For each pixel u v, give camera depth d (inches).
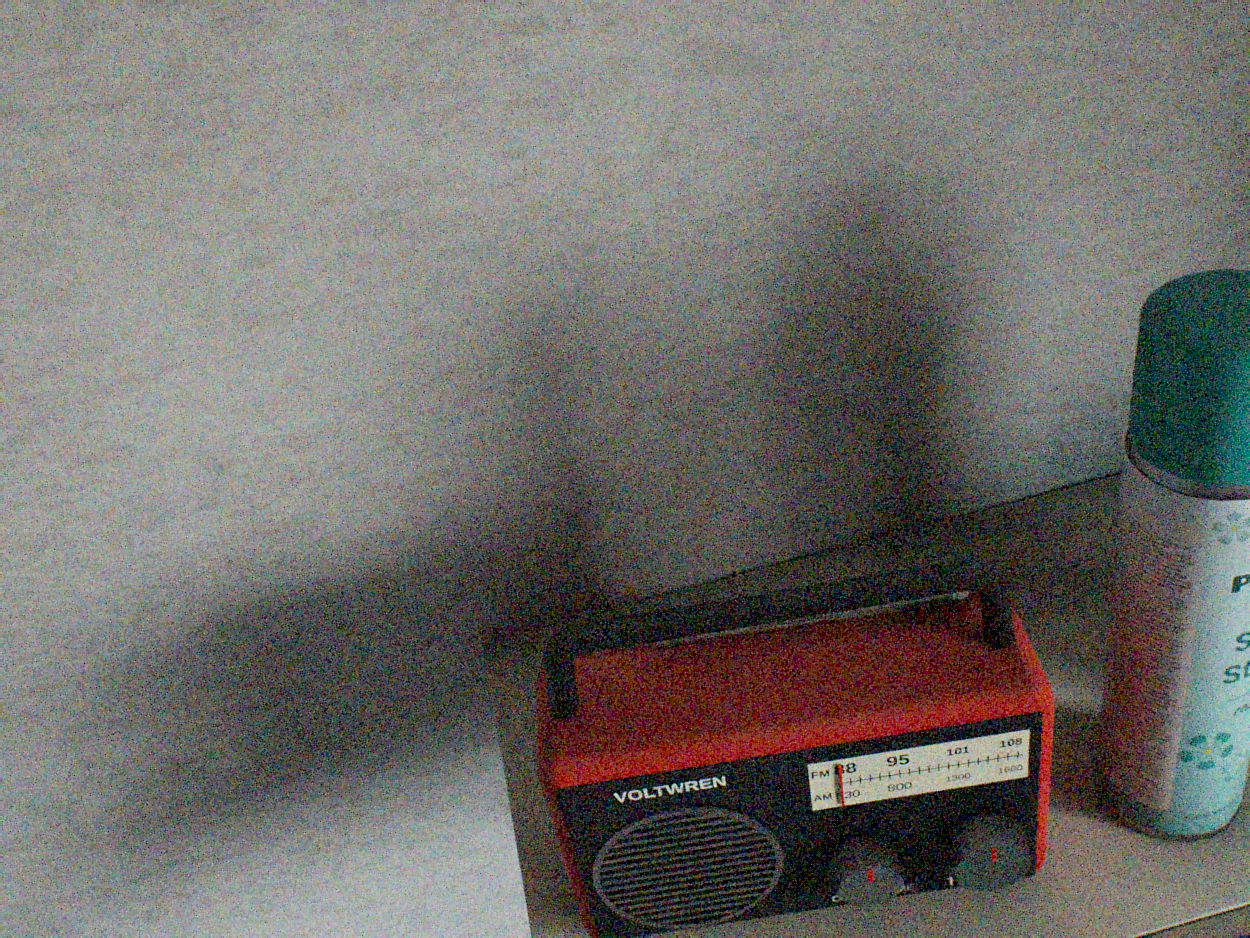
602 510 25.56
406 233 21.42
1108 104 22.76
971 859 18.52
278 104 19.81
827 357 24.59
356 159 20.54
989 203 23.40
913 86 21.80
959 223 23.51
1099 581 25.26
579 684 19.20
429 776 28.80
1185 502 16.55
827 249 23.25
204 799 27.78
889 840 19.08
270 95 19.70
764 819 18.60
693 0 20.21
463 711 27.89
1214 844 20.25
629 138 21.28
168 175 20.07
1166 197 24.12
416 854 30.18
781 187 22.36
